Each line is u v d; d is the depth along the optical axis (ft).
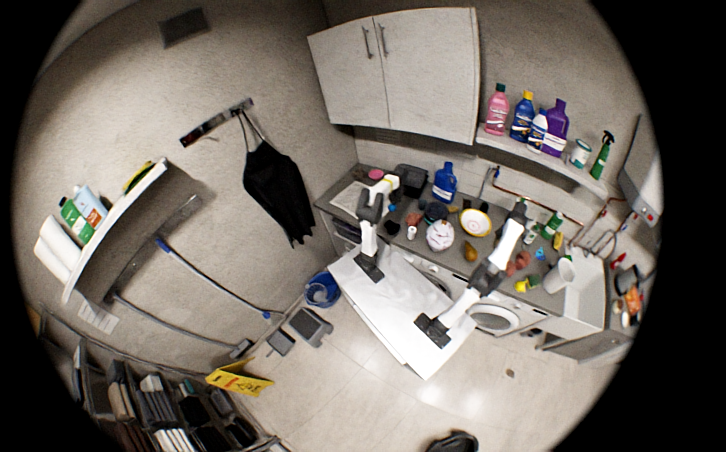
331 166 4.804
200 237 2.717
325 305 4.991
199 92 1.942
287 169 3.366
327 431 2.450
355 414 2.802
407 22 1.572
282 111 3.188
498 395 1.811
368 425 2.466
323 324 4.506
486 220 2.980
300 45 2.794
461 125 2.177
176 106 1.763
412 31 1.641
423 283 2.644
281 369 4.101
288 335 4.946
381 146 4.690
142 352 1.671
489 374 2.463
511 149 1.914
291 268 4.907
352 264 3.236
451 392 2.569
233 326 3.791
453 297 3.394
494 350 2.917
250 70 2.382
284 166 3.329
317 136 4.086
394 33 1.807
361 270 3.109
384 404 2.888
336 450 1.899
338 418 2.764
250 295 4.012
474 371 2.752
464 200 3.626
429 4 1.600
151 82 1.300
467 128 2.137
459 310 1.562
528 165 2.256
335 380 3.695
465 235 3.051
